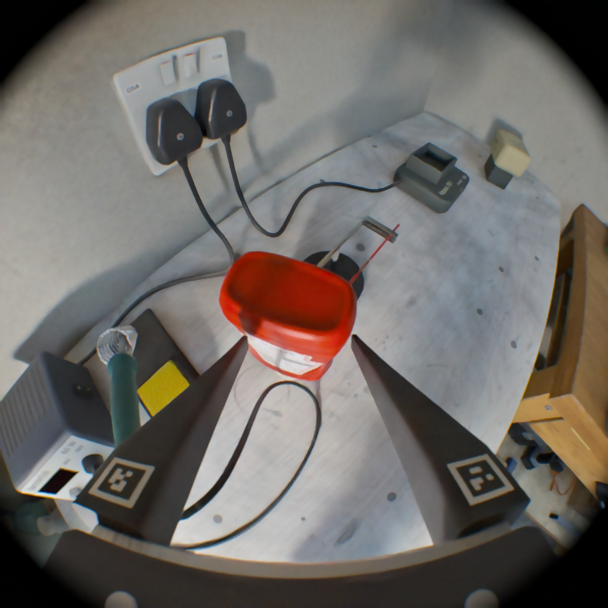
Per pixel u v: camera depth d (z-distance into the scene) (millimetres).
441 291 326
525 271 345
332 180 429
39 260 196
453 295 323
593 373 218
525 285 332
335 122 424
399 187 414
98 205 224
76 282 255
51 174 158
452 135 555
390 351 290
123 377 162
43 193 162
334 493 221
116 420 122
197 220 361
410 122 571
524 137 458
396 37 327
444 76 504
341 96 378
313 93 333
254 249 357
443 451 55
